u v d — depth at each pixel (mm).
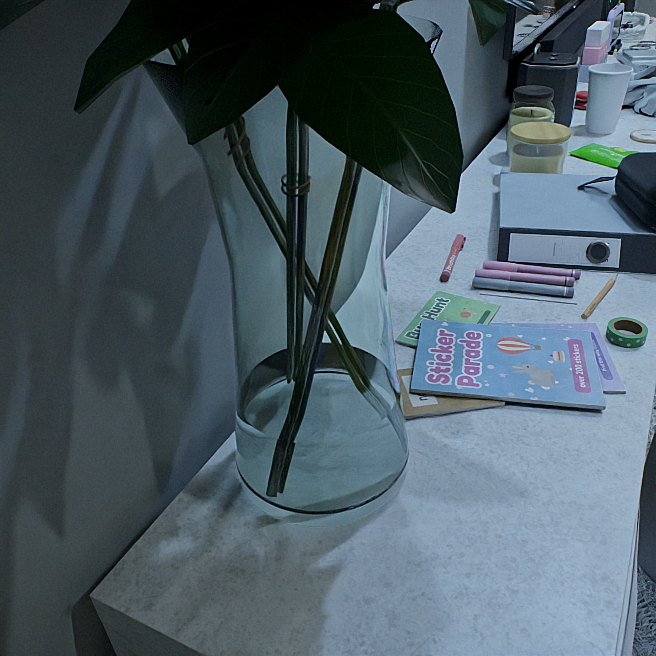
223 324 658
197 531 567
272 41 245
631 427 645
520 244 926
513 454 624
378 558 534
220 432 698
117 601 513
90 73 239
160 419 597
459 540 545
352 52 301
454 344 762
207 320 631
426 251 985
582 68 1755
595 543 534
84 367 497
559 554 527
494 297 864
